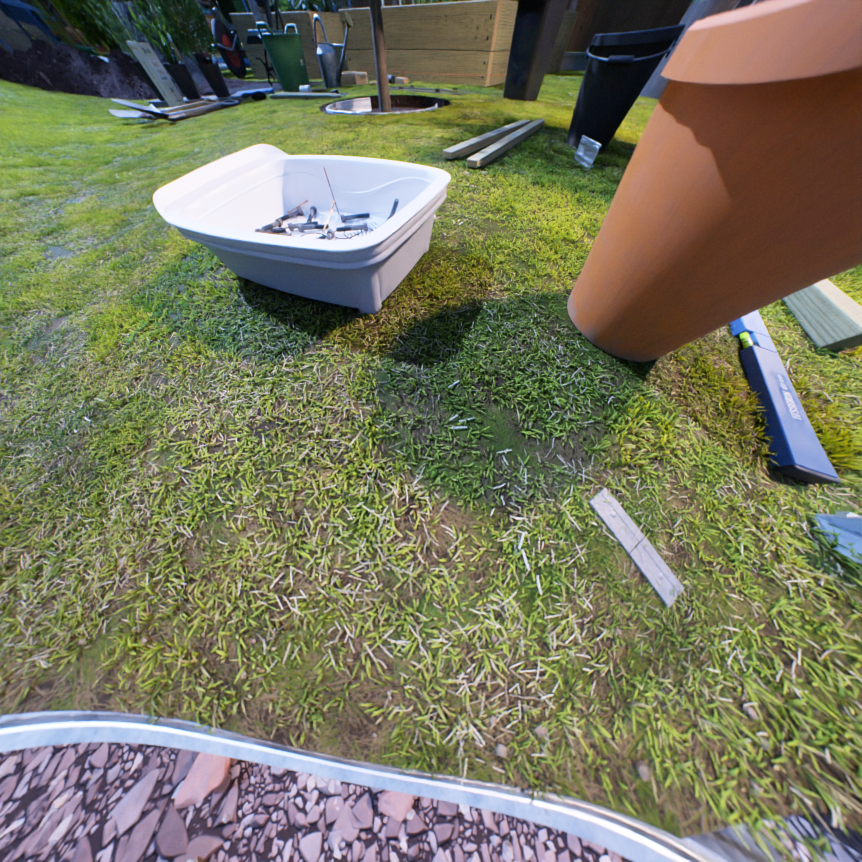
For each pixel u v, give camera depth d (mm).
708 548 221
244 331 367
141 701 171
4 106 1404
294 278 333
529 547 231
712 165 142
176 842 208
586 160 738
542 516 239
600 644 188
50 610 200
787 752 156
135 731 161
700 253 176
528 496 250
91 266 480
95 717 167
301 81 1713
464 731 165
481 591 215
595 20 2706
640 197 196
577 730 161
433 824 209
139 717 172
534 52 1225
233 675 183
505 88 1445
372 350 338
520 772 153
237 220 405
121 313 390
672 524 234
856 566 205
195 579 213
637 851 136
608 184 653
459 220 520
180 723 170
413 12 1673
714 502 239
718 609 196
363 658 190
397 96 1560
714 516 235
